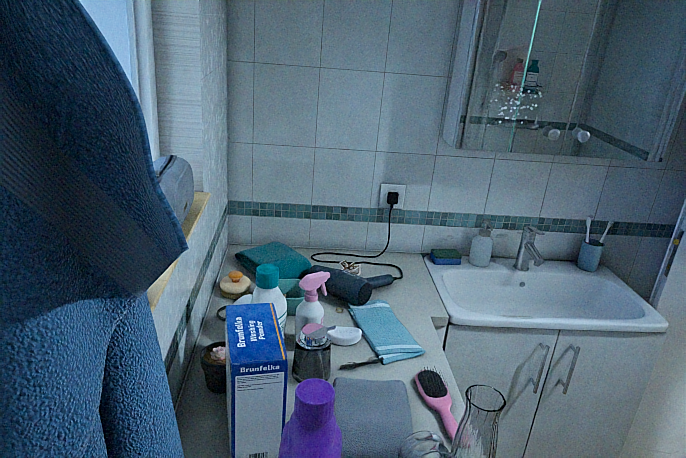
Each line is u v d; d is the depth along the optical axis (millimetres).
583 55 1487
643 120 1572
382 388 1123
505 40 1460
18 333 281
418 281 1685
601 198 1836
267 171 1734
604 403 1672
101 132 303
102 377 336
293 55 1593
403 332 1397
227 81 1613
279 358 894
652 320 1575
